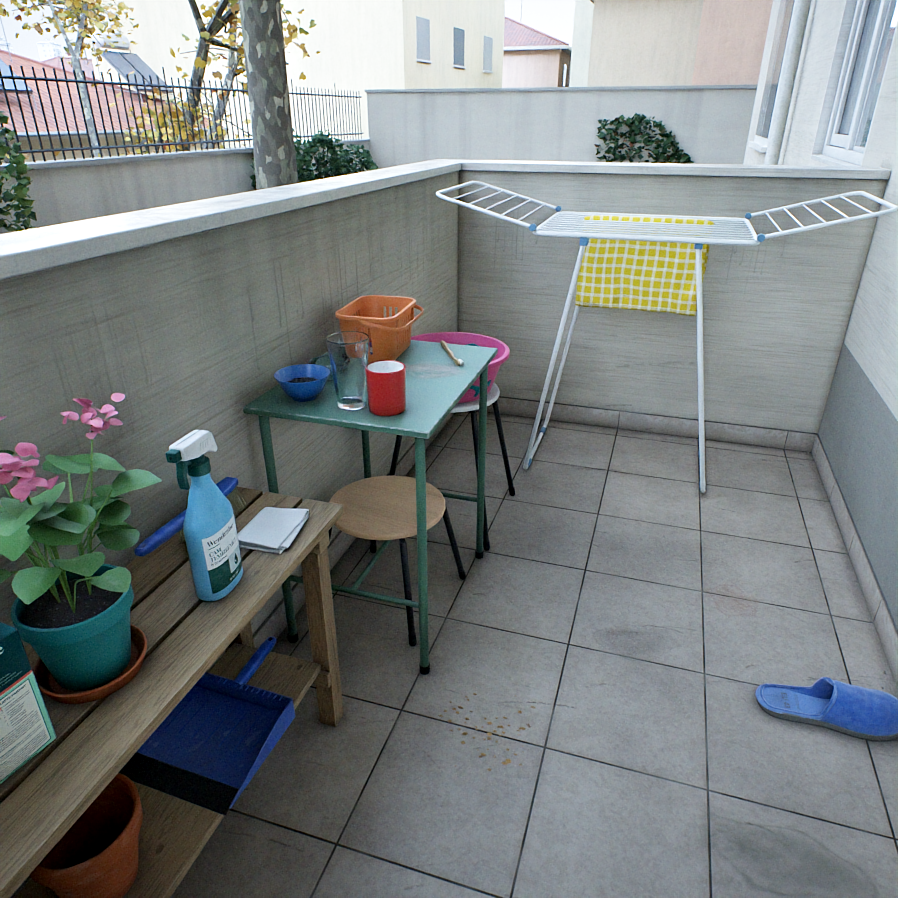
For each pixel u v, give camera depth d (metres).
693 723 1.497
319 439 1.829
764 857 1.228
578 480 2.493
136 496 1.188
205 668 0.957
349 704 1.545
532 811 1.308
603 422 2.912
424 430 1.317
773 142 4.569
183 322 1.242
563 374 2.884
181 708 1.299
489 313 2.868
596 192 2.536
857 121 3.019
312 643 1.391
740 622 1.795
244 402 1.465
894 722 1.443
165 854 1.047
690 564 2.027
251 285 1.430
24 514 0.715
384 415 1.373
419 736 1.466
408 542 2.131
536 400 2.974
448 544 2.121
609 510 2.304
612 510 2.304
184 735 1.242
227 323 1.369
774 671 1.637
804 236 2.389
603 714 1.519
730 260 2.495
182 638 0.994
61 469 0.885
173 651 0.970
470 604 1.861
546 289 2.750
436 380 1.565
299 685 1.356
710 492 2.414
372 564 1.687
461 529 2.198
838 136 3.385
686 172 2.403
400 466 2.455
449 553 2.078
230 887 1.180
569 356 2.841
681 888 1.178
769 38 6.775
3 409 0.920
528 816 1.299
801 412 2.650
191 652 0.968
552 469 2.571
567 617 1.813
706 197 2.431
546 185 2.579
